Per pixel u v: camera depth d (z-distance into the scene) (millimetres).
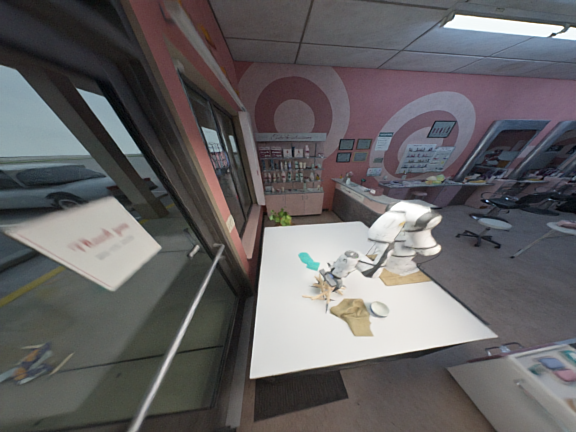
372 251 1229
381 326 715
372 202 2102
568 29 1360
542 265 1986
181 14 524
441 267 1971
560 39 1594
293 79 2119
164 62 551
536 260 2074
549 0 1162
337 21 1336
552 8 1231
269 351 631
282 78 2097
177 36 661
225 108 1618
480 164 3333
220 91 1215
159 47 533
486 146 3060
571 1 1172
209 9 1176
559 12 1269
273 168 2709
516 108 2779
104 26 373
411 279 950
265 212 3540
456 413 894
